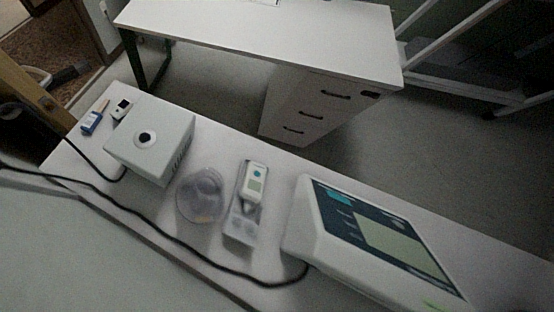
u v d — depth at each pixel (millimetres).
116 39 1848
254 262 346
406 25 1488
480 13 1011
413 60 1309
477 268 330
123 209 390
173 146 337
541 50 1395
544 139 1389
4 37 2181
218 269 343
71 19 2292
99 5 1516
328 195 339
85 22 1488
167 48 1751
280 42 894
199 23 982
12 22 2309
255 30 940
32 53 2036
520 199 1215
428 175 1304
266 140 1469
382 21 935
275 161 431
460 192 1247
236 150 446
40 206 257
